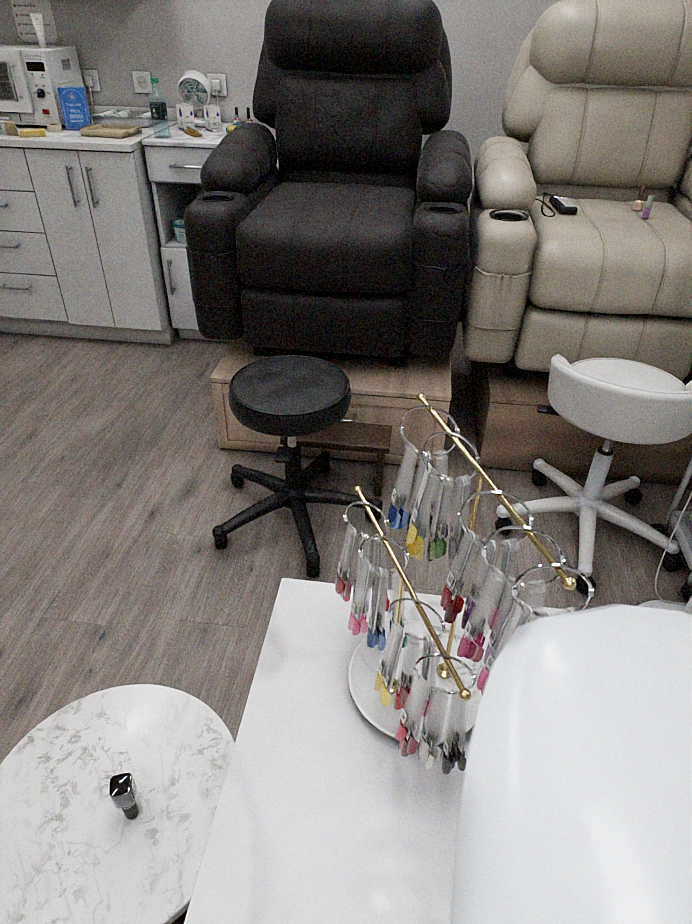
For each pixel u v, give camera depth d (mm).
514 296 1897
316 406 1640
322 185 2271
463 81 2679
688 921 109
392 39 2033
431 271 1892
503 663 168
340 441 2033
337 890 499
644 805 128
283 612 723
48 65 2560
